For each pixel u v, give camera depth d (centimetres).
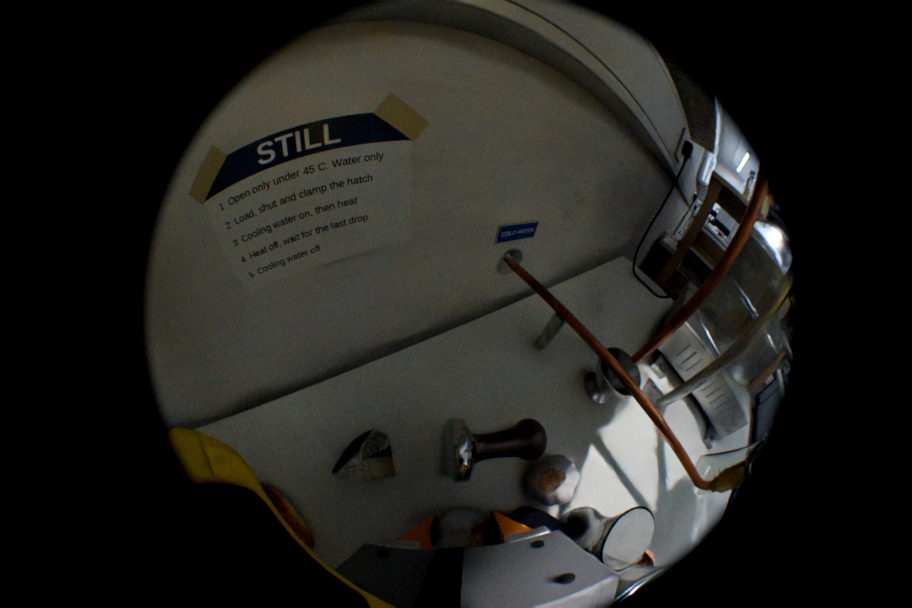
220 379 12.2
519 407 21.9
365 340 23.2
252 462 11.2
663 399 20.9
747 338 8.9
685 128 18.1
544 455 18.4
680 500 11.3
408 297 22.5
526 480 15.2
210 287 8.1
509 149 15.5
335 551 8.3
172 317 5.3
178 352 6.6
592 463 17.6
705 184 66.5
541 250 30.5
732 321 16.1
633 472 16.2
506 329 29.2
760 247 8.9
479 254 23.8
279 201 8.9
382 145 10.5
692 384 16.4
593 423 21.0
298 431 15.9
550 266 35.9
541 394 23.2
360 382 21.3
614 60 6.1
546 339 25.4
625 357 22.6
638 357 17.7
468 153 14.2
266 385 17.5
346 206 12.2
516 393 23.0
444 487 15.5
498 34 5.5
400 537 7.9
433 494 14.9
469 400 21.9
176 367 6.5
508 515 13.9
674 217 95.2
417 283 21.8
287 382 19.6
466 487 15.7
